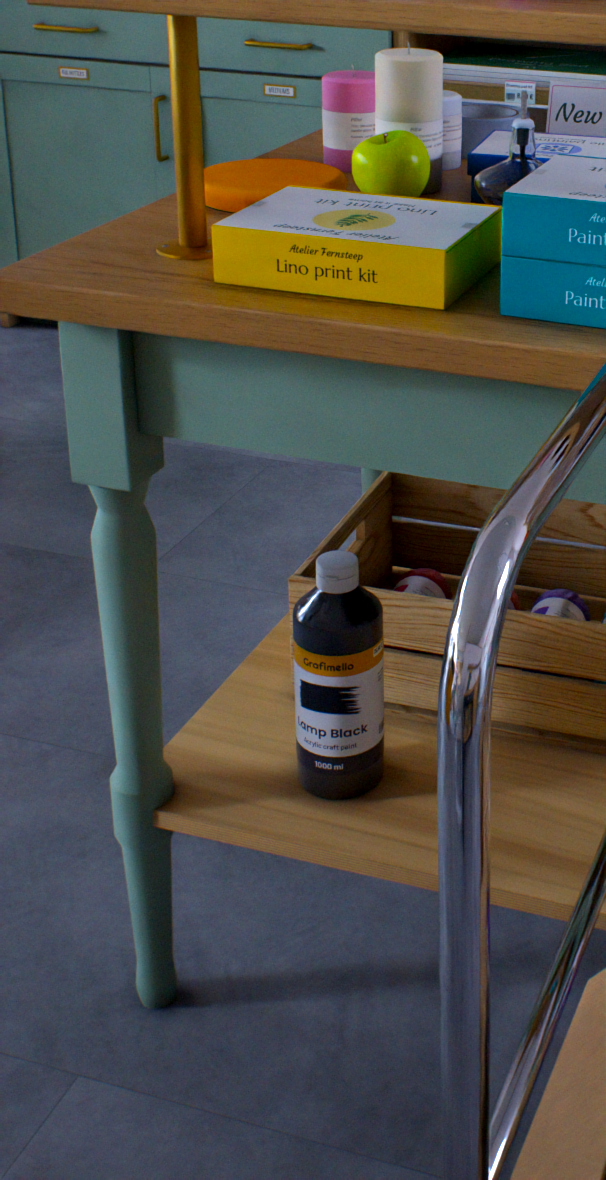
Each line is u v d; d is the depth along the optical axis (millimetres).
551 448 778
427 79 1484
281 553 2474
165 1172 1351
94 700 2055
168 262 1274
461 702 662
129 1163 1359
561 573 1818
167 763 1461
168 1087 1440
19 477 2720
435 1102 1433
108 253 1294
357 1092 1441
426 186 1523
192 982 1569
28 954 1600
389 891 1710
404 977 1585
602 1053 1070
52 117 3240
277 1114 1414
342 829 1417
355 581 1409
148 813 1435
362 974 1587
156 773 1436
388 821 1430
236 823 1421
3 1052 1475
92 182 3266
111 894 1692
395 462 1238
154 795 1433
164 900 1491
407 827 1423
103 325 1205
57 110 3231
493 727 1567
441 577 1747
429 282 1168
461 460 1219
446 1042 730
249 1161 1365
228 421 1272
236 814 1434
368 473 1957
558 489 751
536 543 1813
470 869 690
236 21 3041
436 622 1540
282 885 1714
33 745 1953
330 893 1704
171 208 1443
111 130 3209
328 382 1231
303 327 1152
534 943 1638
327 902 1690
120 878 1717
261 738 1551
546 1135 1036
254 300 1184
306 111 3063
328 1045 1495
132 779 1427
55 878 1714
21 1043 1486
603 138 1558
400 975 1588
